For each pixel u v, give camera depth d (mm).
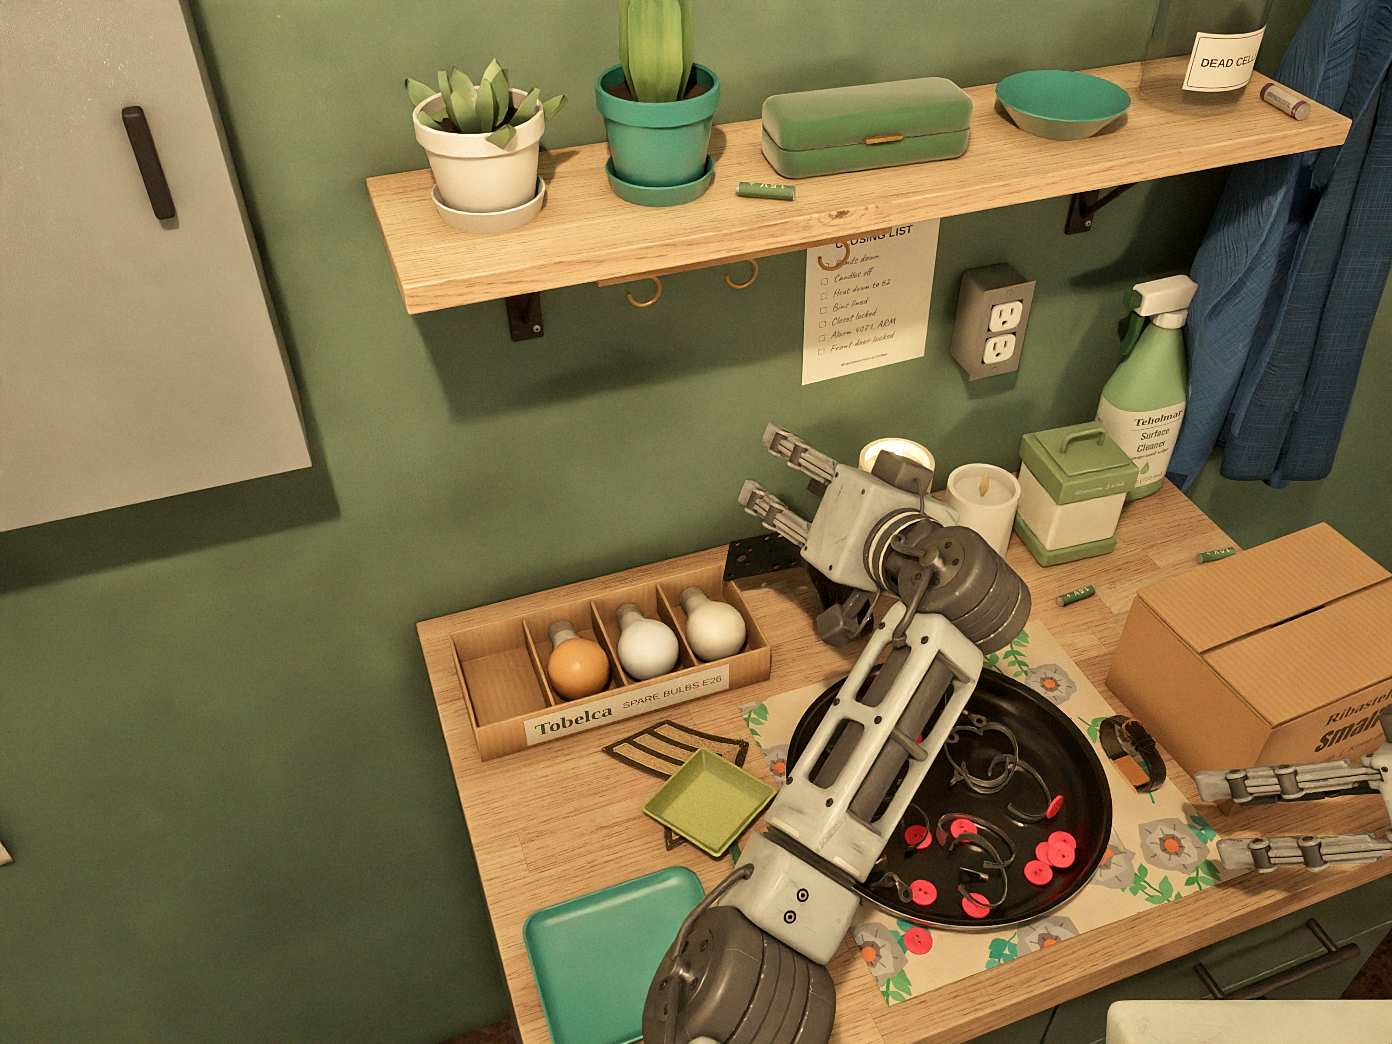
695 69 861
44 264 753
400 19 839
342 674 1220
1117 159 924
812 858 732
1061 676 1150
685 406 1157
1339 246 1180
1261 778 853
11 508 851
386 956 1571
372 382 1016
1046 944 936
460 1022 1748
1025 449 1249
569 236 827
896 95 902
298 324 958
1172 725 1063
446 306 794
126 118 703
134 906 1331
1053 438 1237
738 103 973
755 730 1099
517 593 1236
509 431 1100
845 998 904
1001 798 1040
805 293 1120
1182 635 1016
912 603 770
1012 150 937
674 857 997
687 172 853
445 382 1042
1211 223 1194
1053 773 1059
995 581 772
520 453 1121
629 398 1126
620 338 1079
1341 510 1719
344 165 890
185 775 1231
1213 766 1026
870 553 855
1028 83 997
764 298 1108
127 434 847
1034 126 943
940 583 773
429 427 1066
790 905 716
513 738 1066
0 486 837
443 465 1098
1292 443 1301
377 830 1399
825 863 730
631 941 935
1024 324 1183
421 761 1349
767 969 691
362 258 942
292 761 1275
